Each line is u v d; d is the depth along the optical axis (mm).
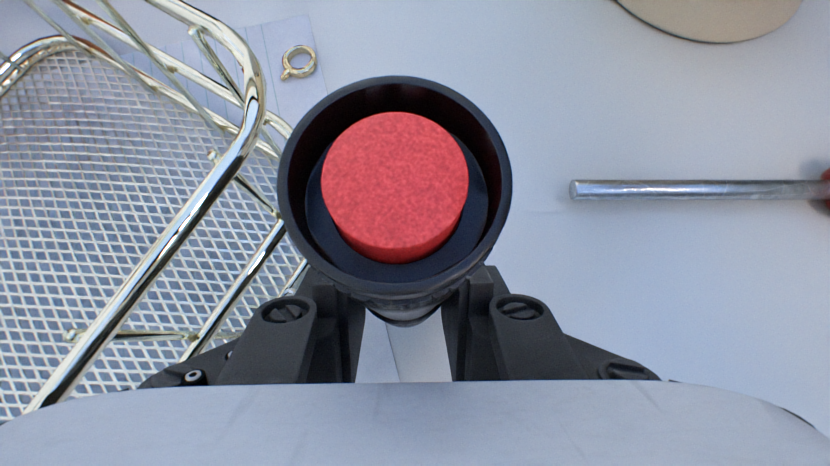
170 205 162
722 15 185
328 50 192
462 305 87
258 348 66
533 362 63
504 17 200
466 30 197
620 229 171
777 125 186
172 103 182
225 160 79
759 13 185
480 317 87
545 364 63
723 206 175
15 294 148
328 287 84
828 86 193
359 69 190
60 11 196
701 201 175
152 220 160
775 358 158
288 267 164
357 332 106
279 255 163
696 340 160
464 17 199
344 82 188
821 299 165
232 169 80
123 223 158
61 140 170
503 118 184
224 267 159
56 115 180
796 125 186
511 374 61
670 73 193
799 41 199
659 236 171
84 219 158
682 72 193
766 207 175
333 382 84
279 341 68
